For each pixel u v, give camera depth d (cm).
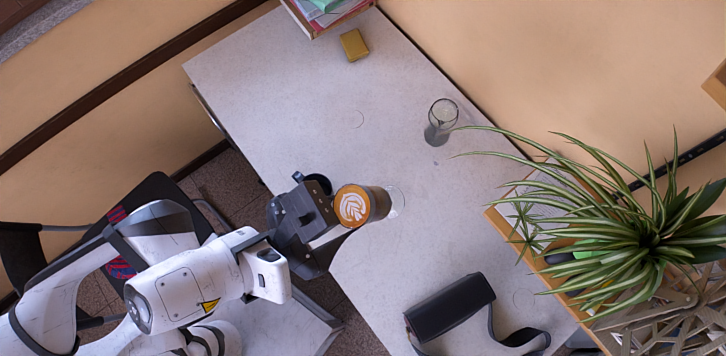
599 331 85.1
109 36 110.3
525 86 97.8
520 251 92.3
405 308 99.6
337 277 102.1
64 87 111.9
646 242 63.3
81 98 118.5
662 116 69.6
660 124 71.0
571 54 79.4
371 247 104.9
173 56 130.6
